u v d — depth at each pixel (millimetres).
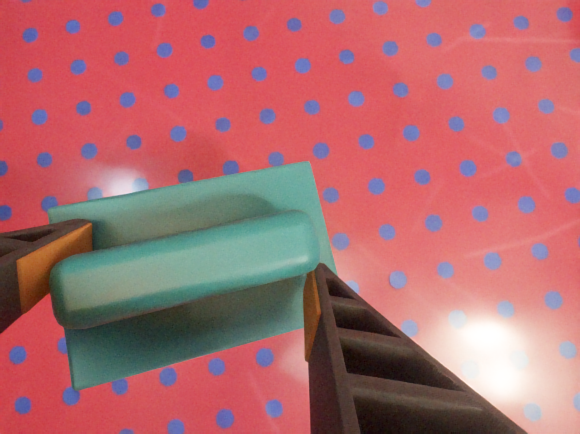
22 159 218
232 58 224
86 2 230
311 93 220
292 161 215
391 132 216
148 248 86
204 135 218
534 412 195
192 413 199
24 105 223
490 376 198
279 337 203
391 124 216
